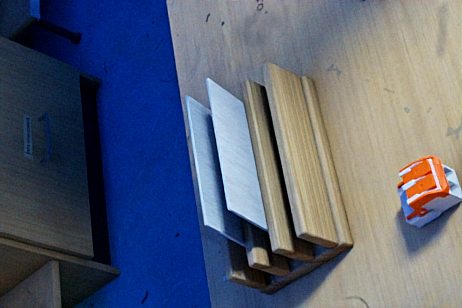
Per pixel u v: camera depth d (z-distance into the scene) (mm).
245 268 687
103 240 2366
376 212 658
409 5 691
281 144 678
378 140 676
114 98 2546
